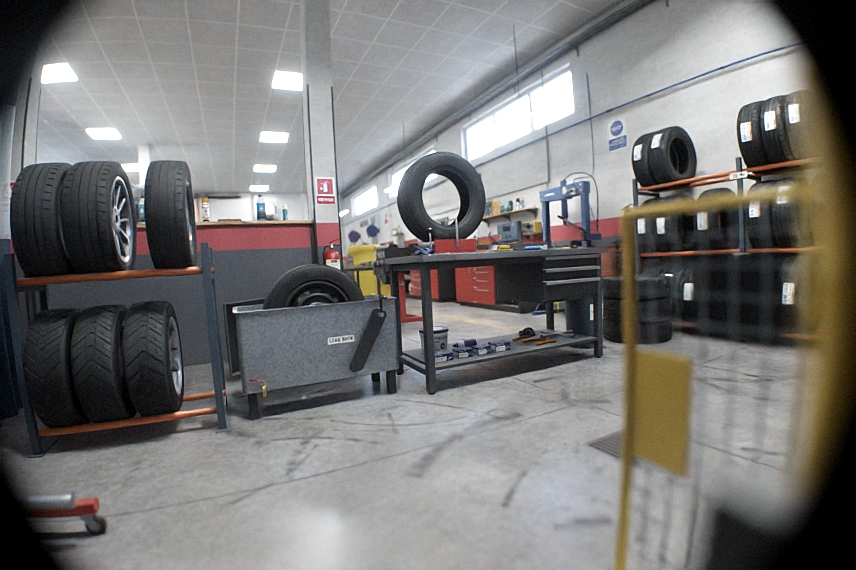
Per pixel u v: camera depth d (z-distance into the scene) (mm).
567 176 5248
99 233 1707
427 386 2486
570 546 1062
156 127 7642
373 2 4444
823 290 166
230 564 1039
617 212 4941
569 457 1584
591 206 5306
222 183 13251
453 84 6867
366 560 1062
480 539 1130
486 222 7446
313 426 2063
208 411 2046
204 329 3618
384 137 9639
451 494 1381
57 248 1656
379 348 2461
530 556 1039
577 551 1038
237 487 1467
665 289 3379
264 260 3829
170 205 1821
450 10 4688
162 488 1445
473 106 7317
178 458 1709
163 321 1918
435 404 2301
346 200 16271
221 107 7084
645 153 3837
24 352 1594
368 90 6935
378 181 12688
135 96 6141
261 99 6932
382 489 1437
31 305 2967
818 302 169
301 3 3961
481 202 2783
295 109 7541
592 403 2159
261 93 6685
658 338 3405
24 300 2891
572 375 2703
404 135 9573
